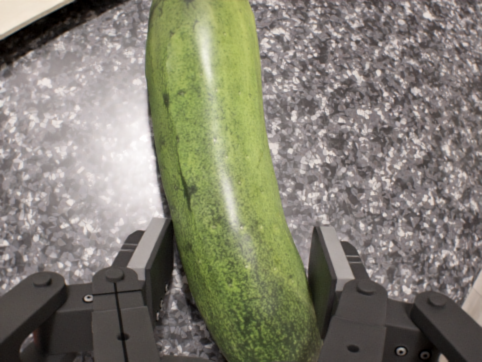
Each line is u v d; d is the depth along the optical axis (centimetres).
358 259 13.2
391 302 11.0
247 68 14.9
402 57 21.7
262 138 15.0
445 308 9.8
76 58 18.0
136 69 18.4
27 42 17.8
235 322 12.7
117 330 7.9
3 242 15.1
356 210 18.4
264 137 15.2
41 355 10.0
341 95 20.1
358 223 18.2
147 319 8.3
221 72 14.1
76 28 18.4
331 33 21.1
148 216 16.6
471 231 19.3
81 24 18.6
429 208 19.2
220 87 13.9
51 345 10.0
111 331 7.8
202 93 13.8
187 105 13.9
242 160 13.8
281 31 20.5
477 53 23.2
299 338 12.7
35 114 16.9
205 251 13.1
